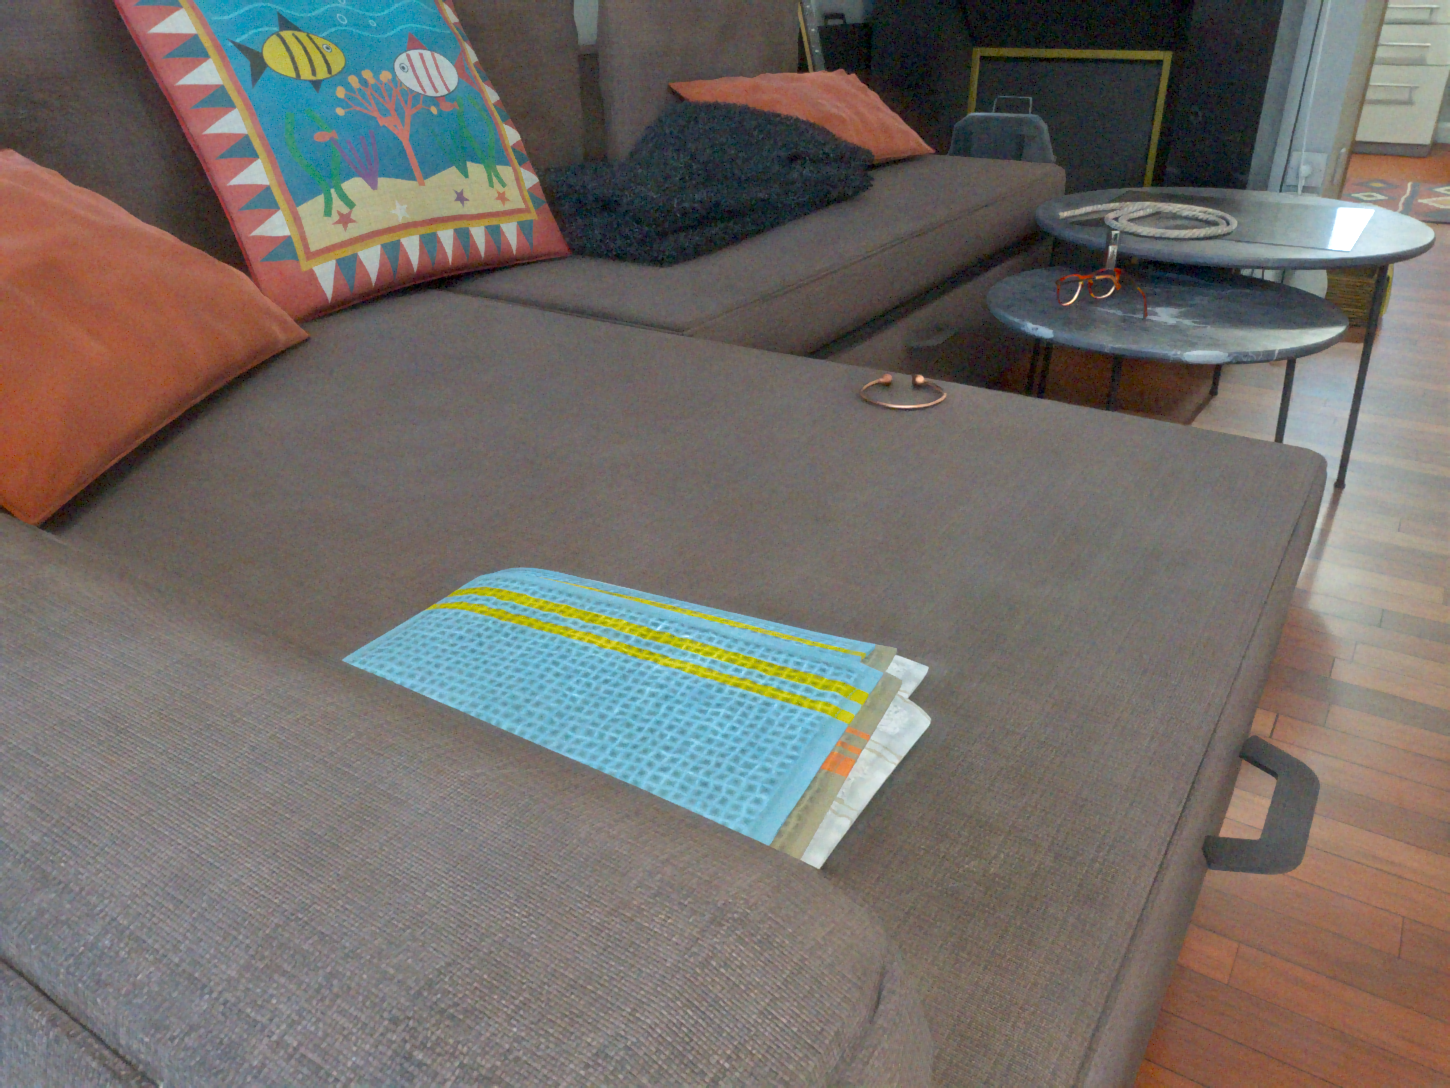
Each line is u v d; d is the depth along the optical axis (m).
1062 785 0.500
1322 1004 0.905
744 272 1.407
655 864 0.227
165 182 1.220
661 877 0.224
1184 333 1.482
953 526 0.749
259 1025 0.198
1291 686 1.312
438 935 0.210
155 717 0.275
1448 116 5.534
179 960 0.211
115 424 0.799
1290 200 1.975
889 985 0.219
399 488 0.817
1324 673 1.336
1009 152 2.554
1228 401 2.198
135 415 0.825
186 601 0.349
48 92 1.110
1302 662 1.358
